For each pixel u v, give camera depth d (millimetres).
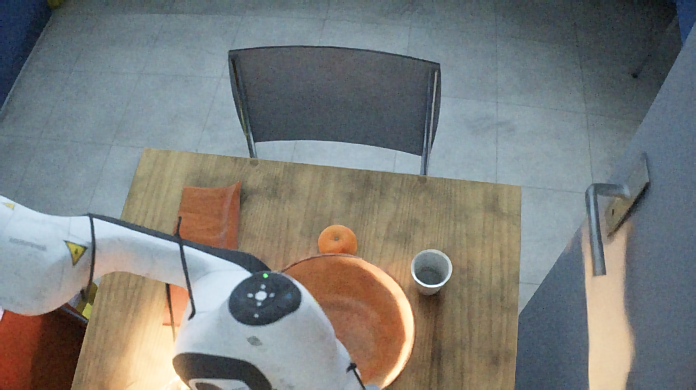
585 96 2053
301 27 2261
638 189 664
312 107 1215
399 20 2262
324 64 1119
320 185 1048
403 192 1035
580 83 2084
